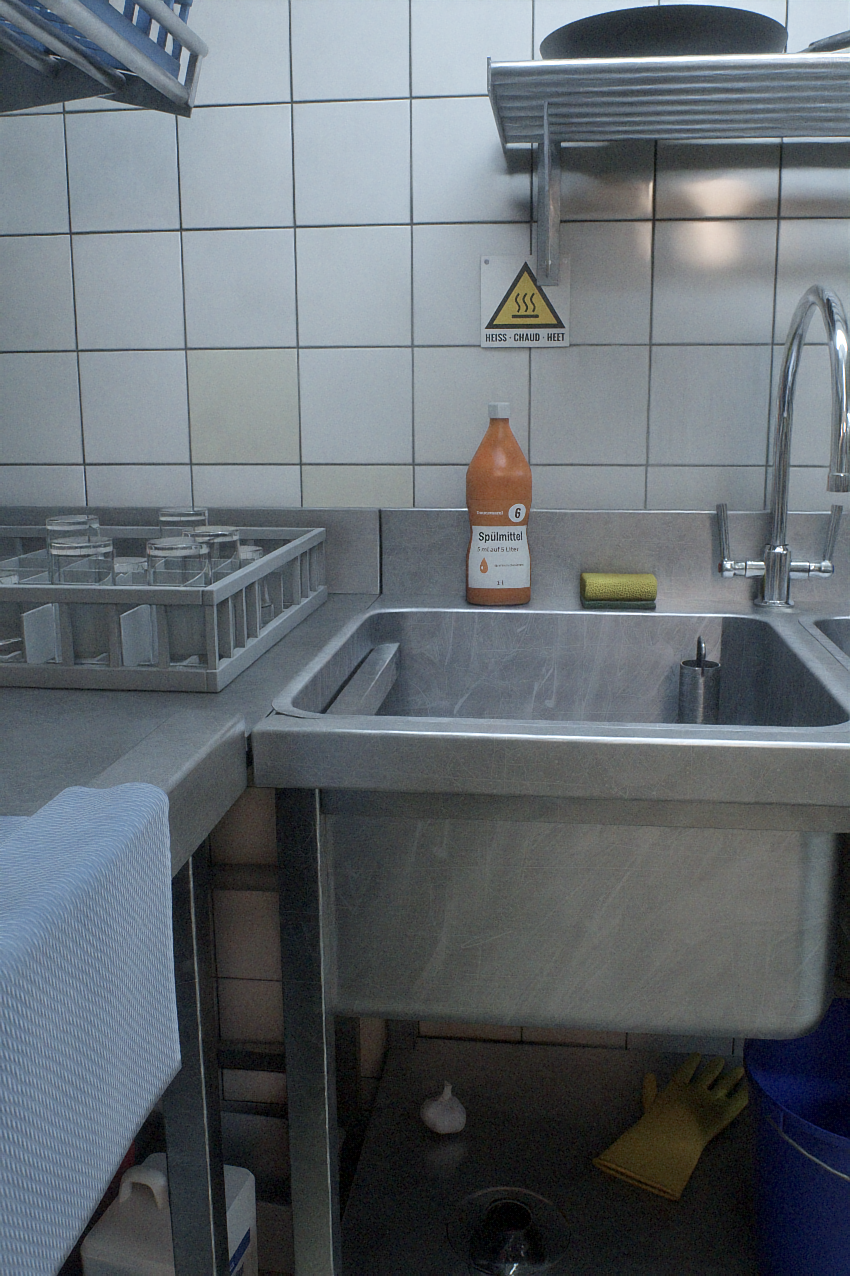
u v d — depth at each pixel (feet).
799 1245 3.685
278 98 4.865
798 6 4.558
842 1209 3.528
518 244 4.878
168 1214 4.313
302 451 5.168
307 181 4.923
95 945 1.997
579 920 3.255
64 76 4.300
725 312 4.837
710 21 3.729
